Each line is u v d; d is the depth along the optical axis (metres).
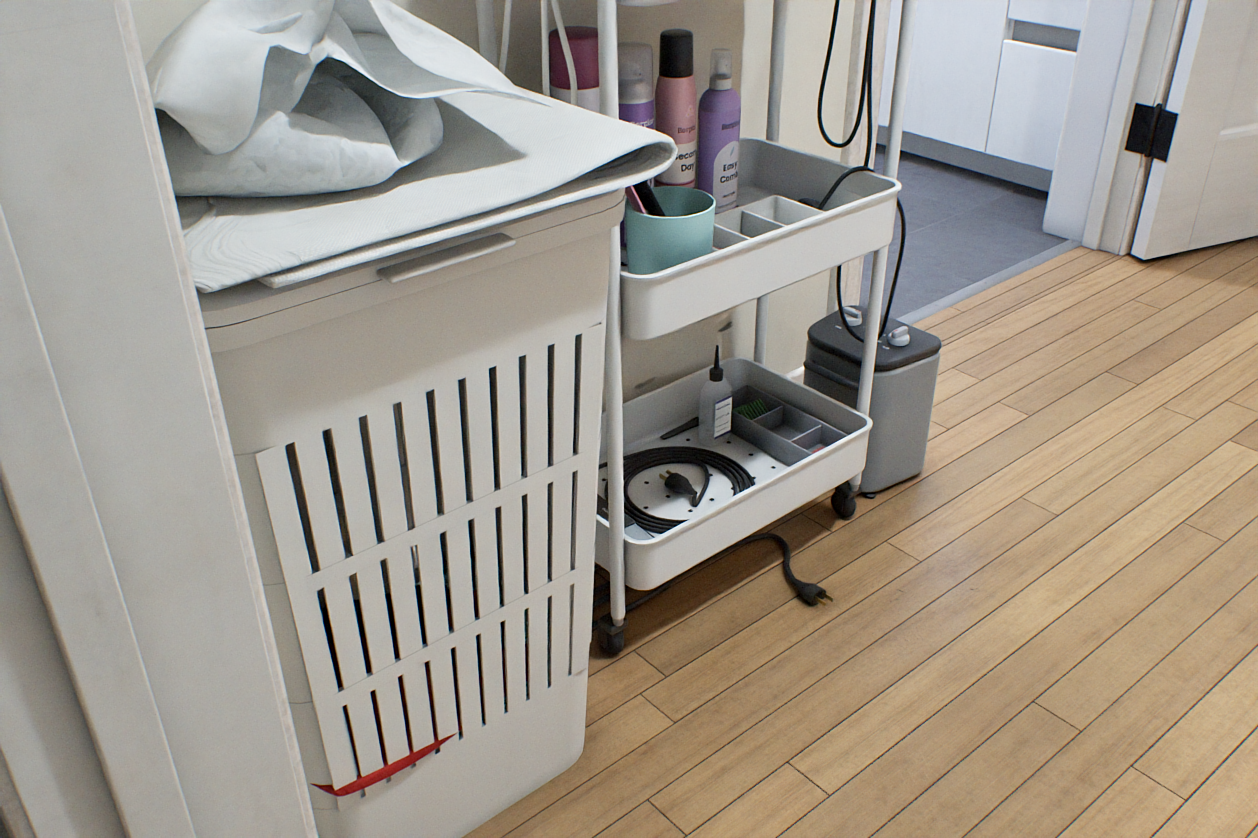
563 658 1.075
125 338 0.538
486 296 0.819
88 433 0.544
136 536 0.582
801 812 1.115
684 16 1.305
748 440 1.494
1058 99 2.416
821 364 1.527
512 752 1.088
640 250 1.113
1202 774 1.152
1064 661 1.292
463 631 0.963
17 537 0.542
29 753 0.592
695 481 1.423
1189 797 1.129
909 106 2.708
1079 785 1.141
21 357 0.500
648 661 1.298
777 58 1.339
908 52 1.202
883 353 1.482
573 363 0.909
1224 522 1.514
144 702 0.612
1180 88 2.065
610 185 0.817
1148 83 2.116
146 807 0.641
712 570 1.437
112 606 0.577
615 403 1.122
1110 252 2.288
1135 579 1.414
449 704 0.994
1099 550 1.464
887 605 1.376
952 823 1.103
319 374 0.755
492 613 0.978
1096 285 2.157
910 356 1.476
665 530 1.327
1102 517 1.525
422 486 0.860
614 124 0.855
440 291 0.790
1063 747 1.184
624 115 1.194
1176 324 2.013
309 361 0.745
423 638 1.064
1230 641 1.318
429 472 0.858
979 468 1.629
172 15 0.947
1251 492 1.572
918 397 1.523
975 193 2.590
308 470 0.783
